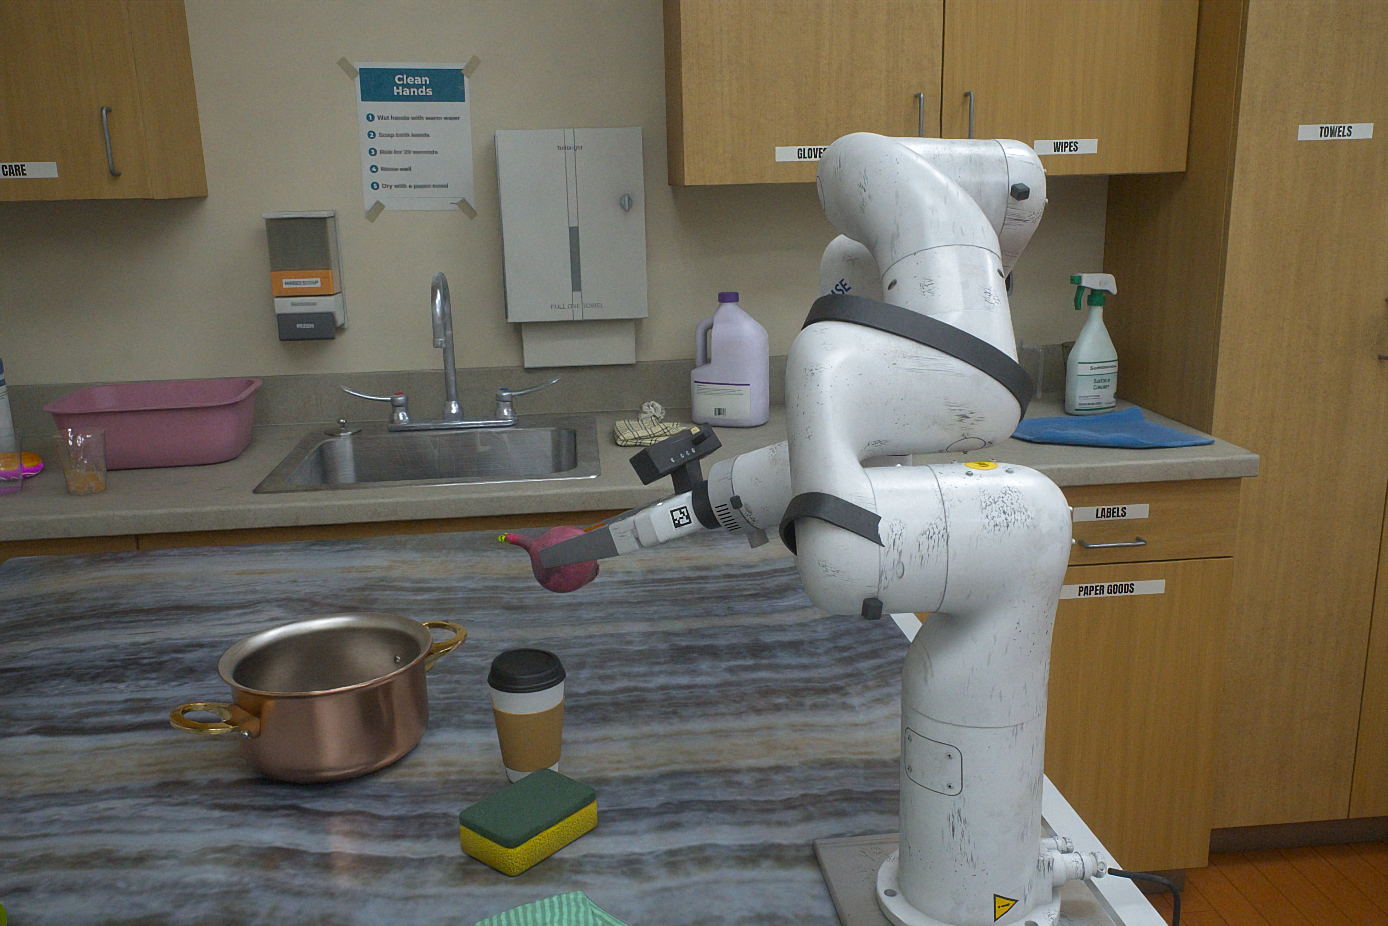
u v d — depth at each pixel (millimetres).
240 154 2299
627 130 2264
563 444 2312
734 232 2432
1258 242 2053
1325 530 2199
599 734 1107
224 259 2342
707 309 2464
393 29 2273
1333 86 2002
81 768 1070
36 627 1412
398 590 1506
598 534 1174
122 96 1950
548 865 901
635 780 1022
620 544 1160
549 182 2272
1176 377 2241
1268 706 2276
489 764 1056
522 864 888
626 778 1026
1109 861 894
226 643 1348
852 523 716
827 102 2068
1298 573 2215
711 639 1324
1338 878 2336
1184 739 2136
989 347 765
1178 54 2111
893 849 894
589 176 2277
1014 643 736
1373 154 2037
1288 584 2218
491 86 2316
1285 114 2005
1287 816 2340
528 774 1009
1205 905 2260
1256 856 2413
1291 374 2118
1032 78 2095
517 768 1007
